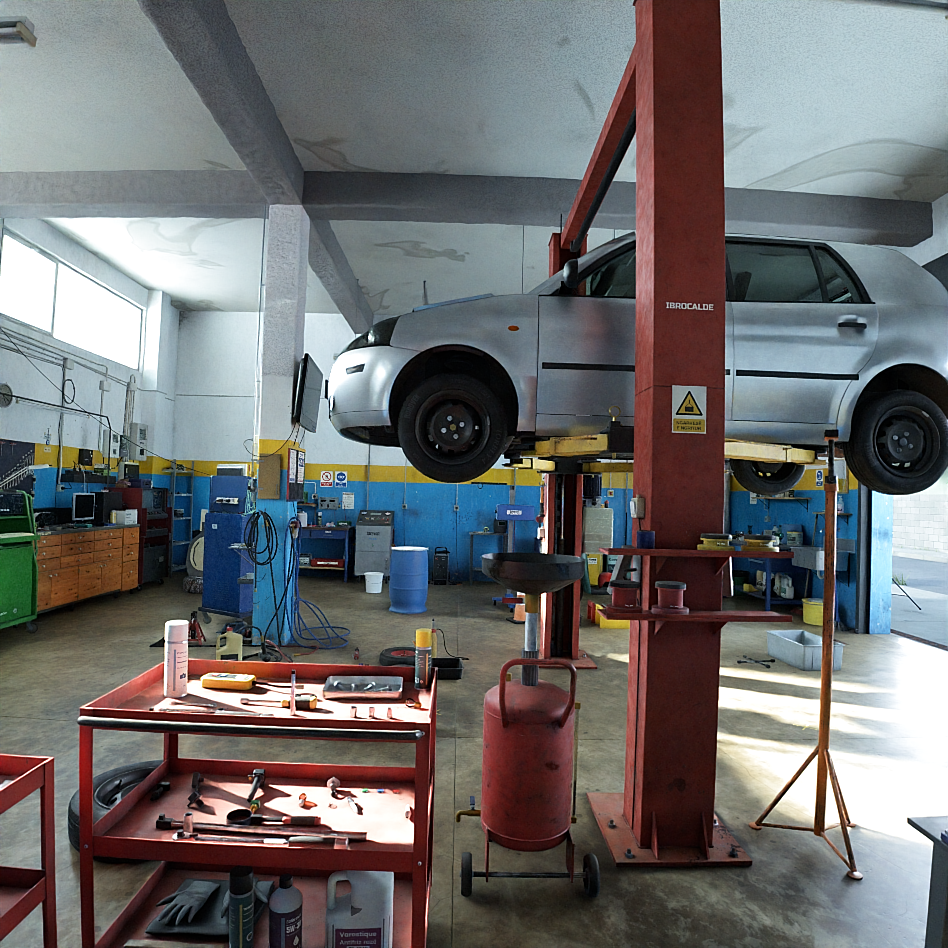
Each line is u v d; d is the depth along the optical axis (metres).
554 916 1.981
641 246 2.614
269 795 1.865
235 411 10.119
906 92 4.120
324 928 1.730
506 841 2.118
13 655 4.750
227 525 6.116
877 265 3.336
